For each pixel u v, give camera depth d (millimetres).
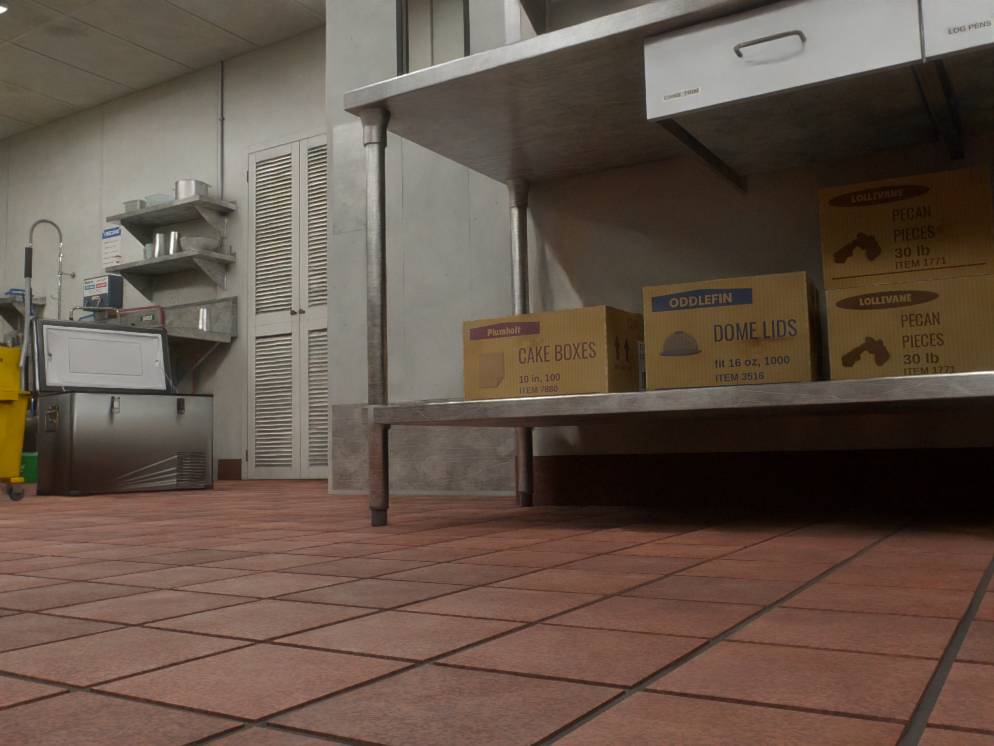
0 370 3318
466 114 1922
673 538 1441
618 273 2313
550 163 2265
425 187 2919
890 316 1684
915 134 1713
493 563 1175
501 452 2702
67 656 674
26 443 6859
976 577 958
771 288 1776
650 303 1876
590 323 1874
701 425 2172
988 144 1888
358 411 3002
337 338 3073
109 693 572
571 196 2399
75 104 6632
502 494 2692
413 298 2915
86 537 1704
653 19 1528
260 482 5000
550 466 2369
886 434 1955
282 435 5462
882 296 1693
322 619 803
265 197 5688
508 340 1976
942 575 978
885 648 640
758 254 2127
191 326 5883
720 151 1788
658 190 2270
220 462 5722
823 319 2040
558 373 1905
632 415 1669
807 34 1426
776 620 751
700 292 1834
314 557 1293
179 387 5986
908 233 1679
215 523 1993
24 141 7147
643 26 1539
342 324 3066
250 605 888
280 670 617
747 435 2112
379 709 517
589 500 2304
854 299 1716
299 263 5467
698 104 1513
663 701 520
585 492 2312
